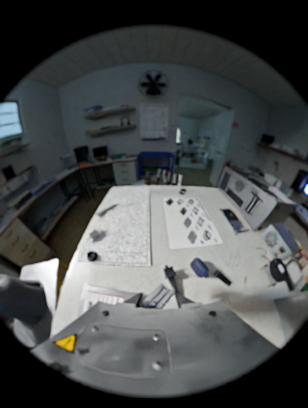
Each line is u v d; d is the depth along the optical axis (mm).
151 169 1756
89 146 1621
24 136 461
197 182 2628
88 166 1415
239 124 1206
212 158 3990
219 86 737
